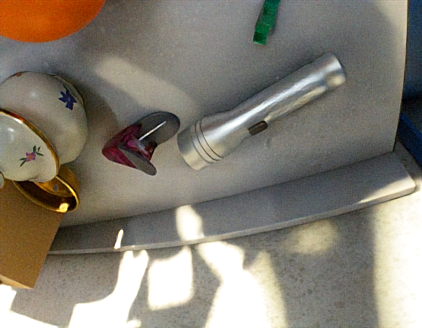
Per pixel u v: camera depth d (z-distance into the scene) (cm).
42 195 30.6
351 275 20.1
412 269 17.3
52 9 9.1
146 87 21.2
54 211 33.6
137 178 30.8
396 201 22.7
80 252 38.5
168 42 18.1
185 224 32.1
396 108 20.8
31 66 19.3
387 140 24.0
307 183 28.2
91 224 41.2
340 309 18.4
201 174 29.6
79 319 29.1
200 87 21.0
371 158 26.0
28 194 28.8
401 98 20.1
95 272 34.9
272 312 21.1
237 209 30.3
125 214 38.0
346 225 24.0
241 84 20.6
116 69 19.9
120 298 29.6
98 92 21.6
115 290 30.9
